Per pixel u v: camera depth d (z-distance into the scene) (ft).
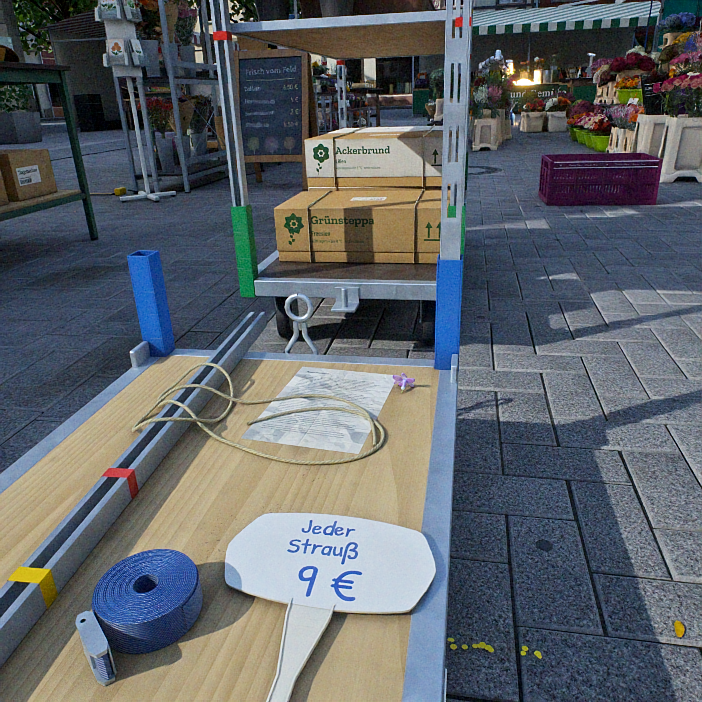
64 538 2.006
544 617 2.508
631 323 5.576
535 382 4.523
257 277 5.032
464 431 3.905
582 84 36.677
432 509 2.145
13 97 38.378
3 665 1.607
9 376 4.955
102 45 55.223
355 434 2.643
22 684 1.552
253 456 2.509
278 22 4.273
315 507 2.183
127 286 7.288
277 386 3.112
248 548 1.952
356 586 1.786
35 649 1.651
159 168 15.451
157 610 1.619
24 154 8.612
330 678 1.539
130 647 1.613
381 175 6.239
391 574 1.825
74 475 2.424
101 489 2.219
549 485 3.345
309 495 2.250
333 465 2.428
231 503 2.221
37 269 8.196
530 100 31.832
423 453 2.487
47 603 1.779
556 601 2.583
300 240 5.361
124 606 1.639
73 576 1.903
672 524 3.010
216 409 2.902
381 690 1.503
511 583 2.709
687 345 5.067
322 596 1.754
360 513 2.143
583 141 23.377
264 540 1.985
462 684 2.238
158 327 3.450
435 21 4.144
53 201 8.802
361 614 1.725
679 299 6.163
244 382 3.169
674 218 9.891
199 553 1.981
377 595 1.751
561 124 30.496
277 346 5.359
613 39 58.688
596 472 3.444
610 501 3.200
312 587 1.788
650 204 11.064
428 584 1.783
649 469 3.448
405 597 1.740
